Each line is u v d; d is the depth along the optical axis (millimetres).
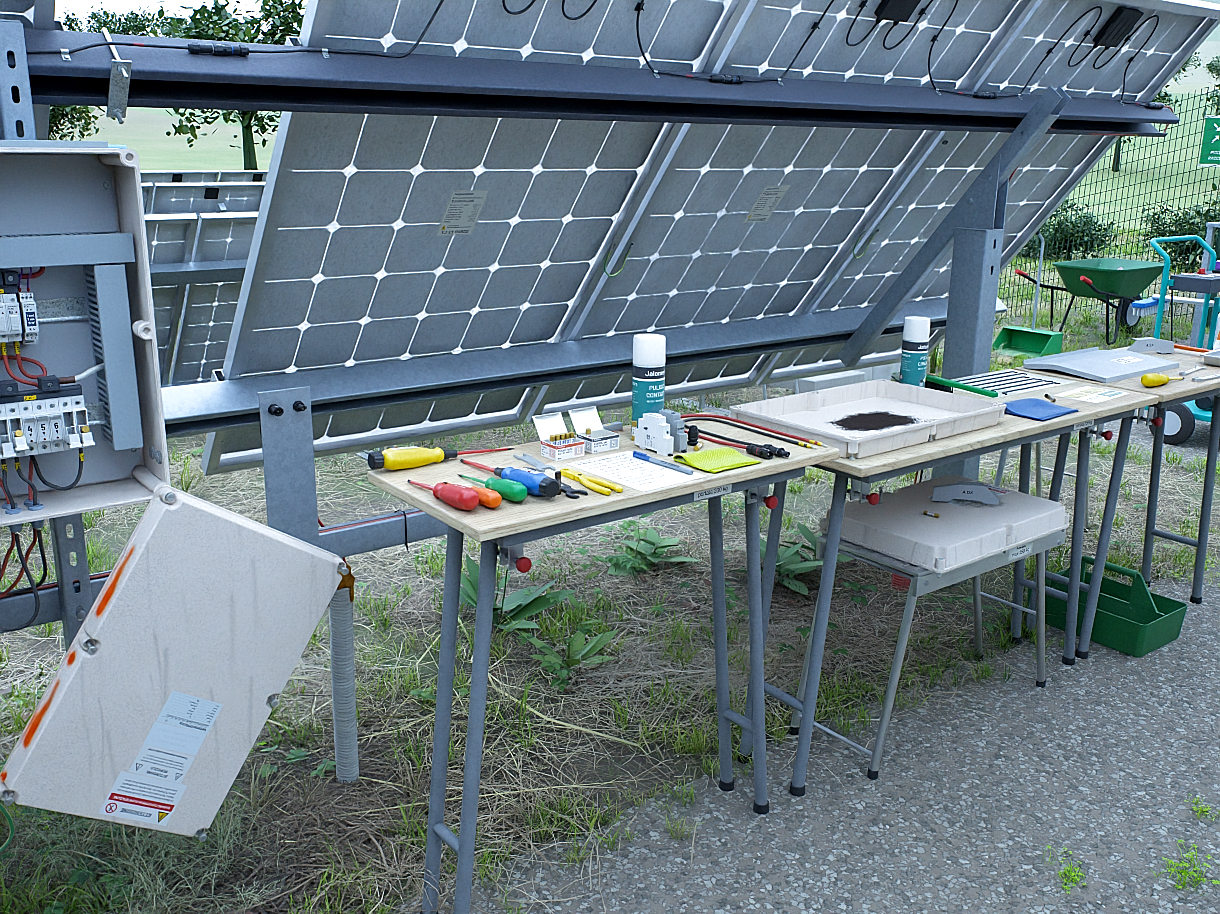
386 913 2065
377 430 3200
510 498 1774
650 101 2430
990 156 3639
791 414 2594
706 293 3470
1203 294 8168
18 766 1705
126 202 1719
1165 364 3208
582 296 3087
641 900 2144
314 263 2528
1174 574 3805
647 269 3202
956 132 3415
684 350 3420
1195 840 2353
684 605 3460
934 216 3787
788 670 3030
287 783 2461
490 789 2468
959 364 3541
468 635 3235
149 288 1695
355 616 3392
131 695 1777
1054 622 3390
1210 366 3264
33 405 1657
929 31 2939
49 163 1682
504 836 2299
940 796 2502
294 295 2581
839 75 2904
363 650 3119
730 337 3558
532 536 1756
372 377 2834
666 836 2344
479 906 2122
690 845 2315
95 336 1748
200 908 1985
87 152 1602
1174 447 5492
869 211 3534
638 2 2359
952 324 3539
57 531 1859
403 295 2770
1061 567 3790
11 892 1999
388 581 3693
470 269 2815
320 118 2208
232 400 2612
